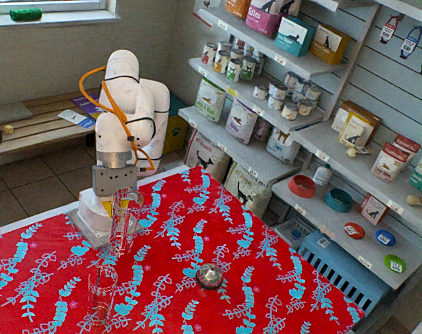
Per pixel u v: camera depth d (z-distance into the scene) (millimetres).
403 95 2072
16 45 2437
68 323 1113
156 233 1425
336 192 2416
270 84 2417
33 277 1193
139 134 947
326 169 2412
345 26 2184
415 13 1615
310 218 2243
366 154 2145
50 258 1254
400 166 1924
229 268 1380
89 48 2767
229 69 2425
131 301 1205
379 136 2216
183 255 1378
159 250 1372
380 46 2086
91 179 2902
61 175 2865
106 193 976
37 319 1102
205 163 2839
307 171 2544
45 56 2594
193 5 2932
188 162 2961
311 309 1328
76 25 2614
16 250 1249
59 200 2686
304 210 2257
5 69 2474
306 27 2070
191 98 3209
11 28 2323
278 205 2851
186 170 1726
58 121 2552
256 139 2693
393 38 2033
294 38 2107
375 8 2016
